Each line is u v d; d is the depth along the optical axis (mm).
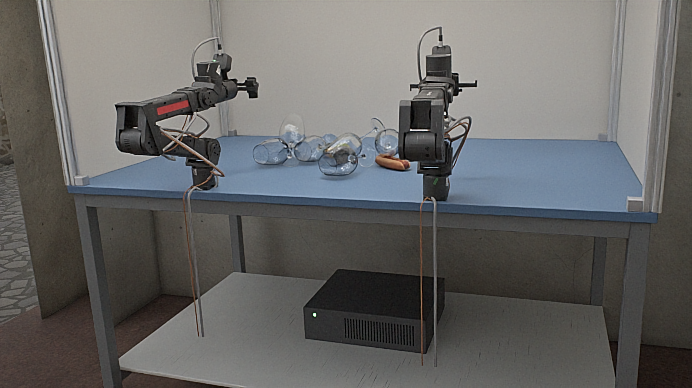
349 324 1994
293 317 2229
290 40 2402
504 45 2152
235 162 1993
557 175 1630
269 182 1686
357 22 2299
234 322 2208
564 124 2153
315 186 1618
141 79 2055
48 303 2869
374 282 2216
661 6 1169
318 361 1915
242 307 2331
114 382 1911
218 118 2545
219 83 1635
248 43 2463
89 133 1832
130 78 2001
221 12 2467
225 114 2543
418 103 1177
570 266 2406
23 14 2668
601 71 2073
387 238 2620
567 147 2018
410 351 1947
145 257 2933
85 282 3101
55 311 2913
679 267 2283
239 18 2448
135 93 2028
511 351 1928
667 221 2258
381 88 2333
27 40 2694
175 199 1655
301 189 1591
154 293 3015
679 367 2221
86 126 1819
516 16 2116
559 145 2059
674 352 2325
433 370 1837
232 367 1900
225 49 2502
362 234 2651
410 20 2235
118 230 2737
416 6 2215
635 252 1306
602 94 2090
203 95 1571
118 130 1389
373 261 2666
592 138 2135
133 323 2757
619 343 1385
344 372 1846
